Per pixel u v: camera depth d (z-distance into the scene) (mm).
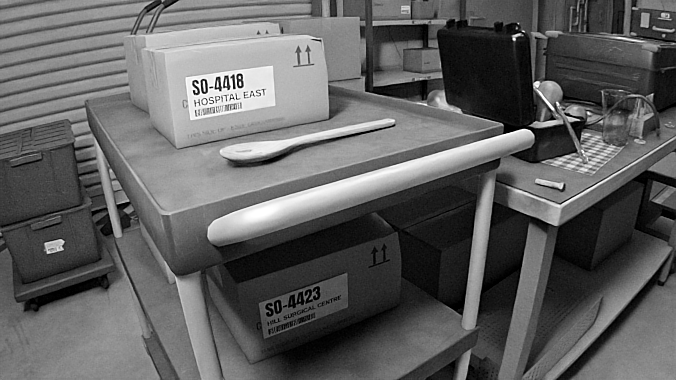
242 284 636
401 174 401
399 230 1250
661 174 1678
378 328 771
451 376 1106
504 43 720
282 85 689
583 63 1300
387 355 706
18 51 2089
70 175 1594
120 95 1029
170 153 613
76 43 2267
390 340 740
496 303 1204
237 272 659
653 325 1455
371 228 780
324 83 727
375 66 3624
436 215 1314
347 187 372
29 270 1586
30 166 1486
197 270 409
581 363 1340
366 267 754
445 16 3907
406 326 772
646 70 1127
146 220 461
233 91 647
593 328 1218
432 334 748
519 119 764
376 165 497
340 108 836
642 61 1134
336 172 467
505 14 3767
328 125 720
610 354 1356
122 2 2349
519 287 791
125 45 930
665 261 1640
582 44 1285
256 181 501
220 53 618
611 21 2887
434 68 3516
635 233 1734
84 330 1576
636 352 1341
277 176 513
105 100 1011
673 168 1735
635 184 1604
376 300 793
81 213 1666
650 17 2679
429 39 3879
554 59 1383
